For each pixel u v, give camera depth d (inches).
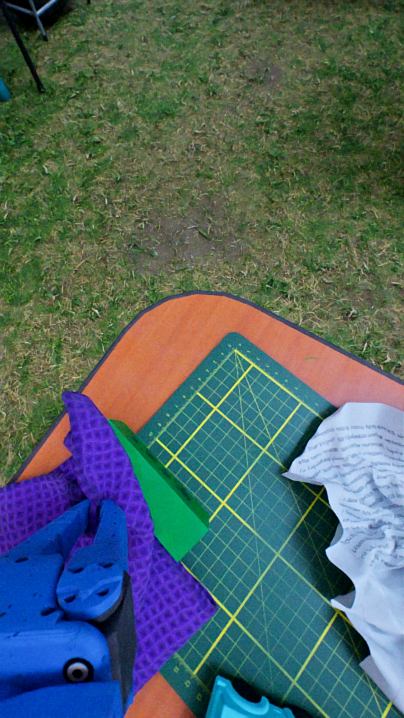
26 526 7.93
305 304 42.32
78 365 40.72
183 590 7.22
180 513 7.08
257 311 10.28
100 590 3.49
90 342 41.71
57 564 3.90
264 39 61.19
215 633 7.44
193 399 9.28
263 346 9.88
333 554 7.00
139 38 62.80
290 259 44.71
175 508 7.11
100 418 7.16
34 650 2.91
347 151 50.95
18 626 3.04
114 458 6.97
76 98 57.65
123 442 7.62
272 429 8.92
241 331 10.07
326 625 7.41
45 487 8.26
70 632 2.96
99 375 9.77
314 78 56.97
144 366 9.81
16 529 7.94
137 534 7.05
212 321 10.23
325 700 6.98
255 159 51.14
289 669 7.18
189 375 9.66
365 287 42.82
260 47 60.44
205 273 44.49
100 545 4.34
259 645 7.34
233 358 9.65
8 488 8.25
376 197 47.71
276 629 7.43
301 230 46.26
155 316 10.36
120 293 43.96
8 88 59.30
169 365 9.79
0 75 60.66
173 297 10.62
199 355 9.86
